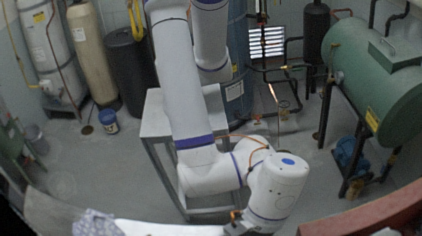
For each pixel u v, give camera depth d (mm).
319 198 1542
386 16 1748
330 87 1799
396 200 618
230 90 2030
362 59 1349
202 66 1121
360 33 1534
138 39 1893
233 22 1900
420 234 532
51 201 596
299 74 3038
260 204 456
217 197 1633
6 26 1801
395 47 1231
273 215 443
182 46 653
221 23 946
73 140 2064
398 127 1040
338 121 2318
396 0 1601
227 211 1407
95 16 2337
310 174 1780
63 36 2314
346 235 557
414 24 1417
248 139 655
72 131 2189
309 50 2523
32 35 1957
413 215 661
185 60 641
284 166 470
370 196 1444
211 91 1417
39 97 2247
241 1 1947
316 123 2338
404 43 1256
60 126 2224
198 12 887
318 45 2470
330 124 2297
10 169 1145
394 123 1024
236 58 1998
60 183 1472
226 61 1165
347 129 2196
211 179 530
